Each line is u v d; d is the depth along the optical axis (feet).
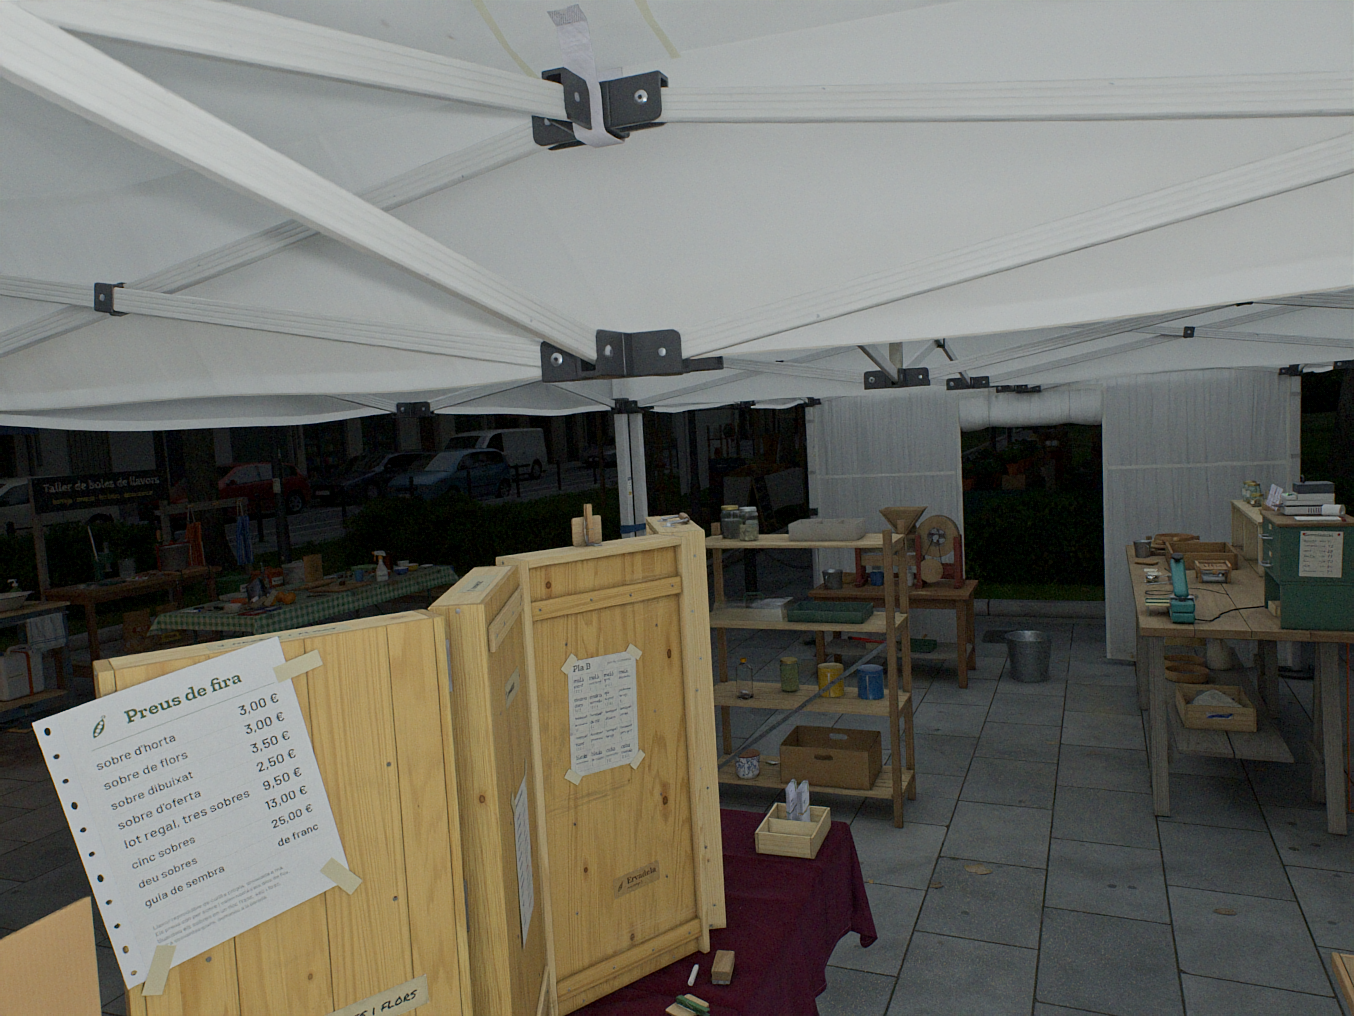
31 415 6.763
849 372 8.299
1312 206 2.778
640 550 6.046
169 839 3.495
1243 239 2.850
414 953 4.005
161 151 1.724
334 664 3.778
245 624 20.499
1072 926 11.266
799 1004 6.862
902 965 10.660
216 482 43.723
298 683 3.709
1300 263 2.803
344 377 4.095
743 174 3.376
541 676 5.717
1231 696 15.464
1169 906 11.625
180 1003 3.547
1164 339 11.801
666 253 3.511
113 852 3.404
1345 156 2.652
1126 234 2.866
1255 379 20.325
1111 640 21.856
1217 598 14.683
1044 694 20.046
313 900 3.778
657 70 3.272
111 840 3.399
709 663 6.626
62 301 4.443
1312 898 11.676
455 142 3.782
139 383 4.561
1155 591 15.434
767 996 6.311
